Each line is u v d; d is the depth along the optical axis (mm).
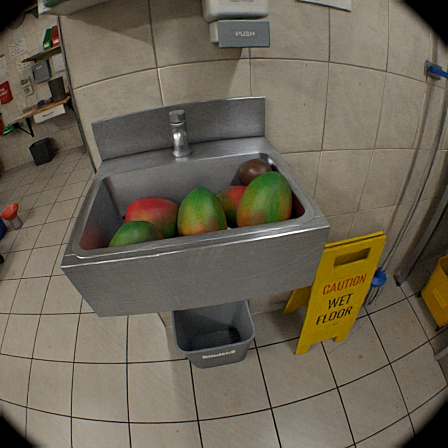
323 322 883
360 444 617
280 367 968
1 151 2789
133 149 565
